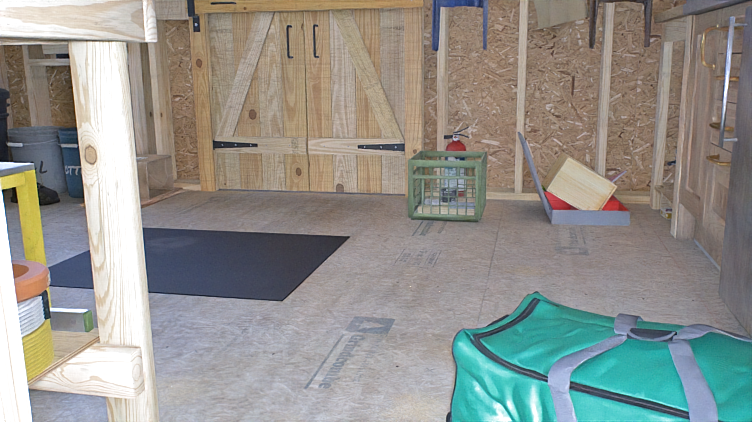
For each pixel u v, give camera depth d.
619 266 2.419
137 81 3.907
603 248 2.650
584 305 2.041
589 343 1.179
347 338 1.820
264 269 2.420
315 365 1.660
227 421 1.406
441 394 1.509
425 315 1.977
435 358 1.691
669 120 3.477
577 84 3.535
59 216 3.329
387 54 3.597
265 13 3.669
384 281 2.286
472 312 1.996
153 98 3.907
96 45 1.160
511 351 1.212
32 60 4.022
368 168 3.750
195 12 3.682
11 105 4.277
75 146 3.658
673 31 2.957
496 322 1.362
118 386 1.251
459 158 3.439
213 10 3.658
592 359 1.153
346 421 1.400
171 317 1.986
